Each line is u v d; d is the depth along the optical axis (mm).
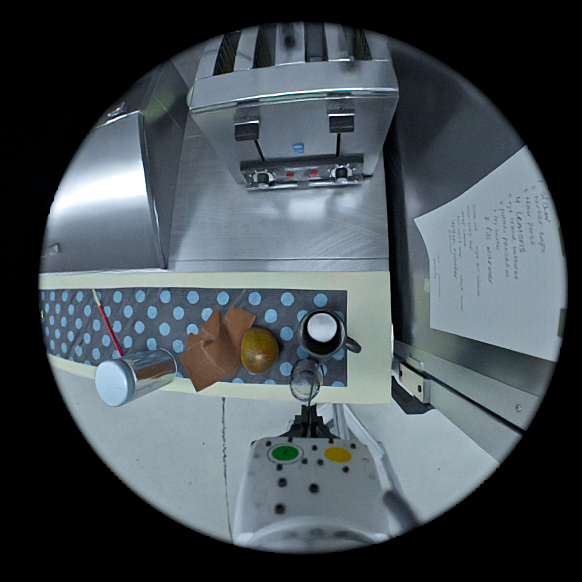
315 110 320
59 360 527
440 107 271
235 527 105
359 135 372
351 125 313
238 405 1379
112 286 527
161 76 431
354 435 1147
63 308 537
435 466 1238
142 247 492
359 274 477
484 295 209
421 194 360
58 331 533
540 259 140
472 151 218
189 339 486
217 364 450
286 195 521
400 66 390
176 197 546
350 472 145
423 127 332
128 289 521
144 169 436
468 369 234
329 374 463
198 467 1362
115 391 351
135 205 459
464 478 1207
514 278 169
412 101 362
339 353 465
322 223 507
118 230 482
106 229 483
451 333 275
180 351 495
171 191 532
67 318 533
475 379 219
